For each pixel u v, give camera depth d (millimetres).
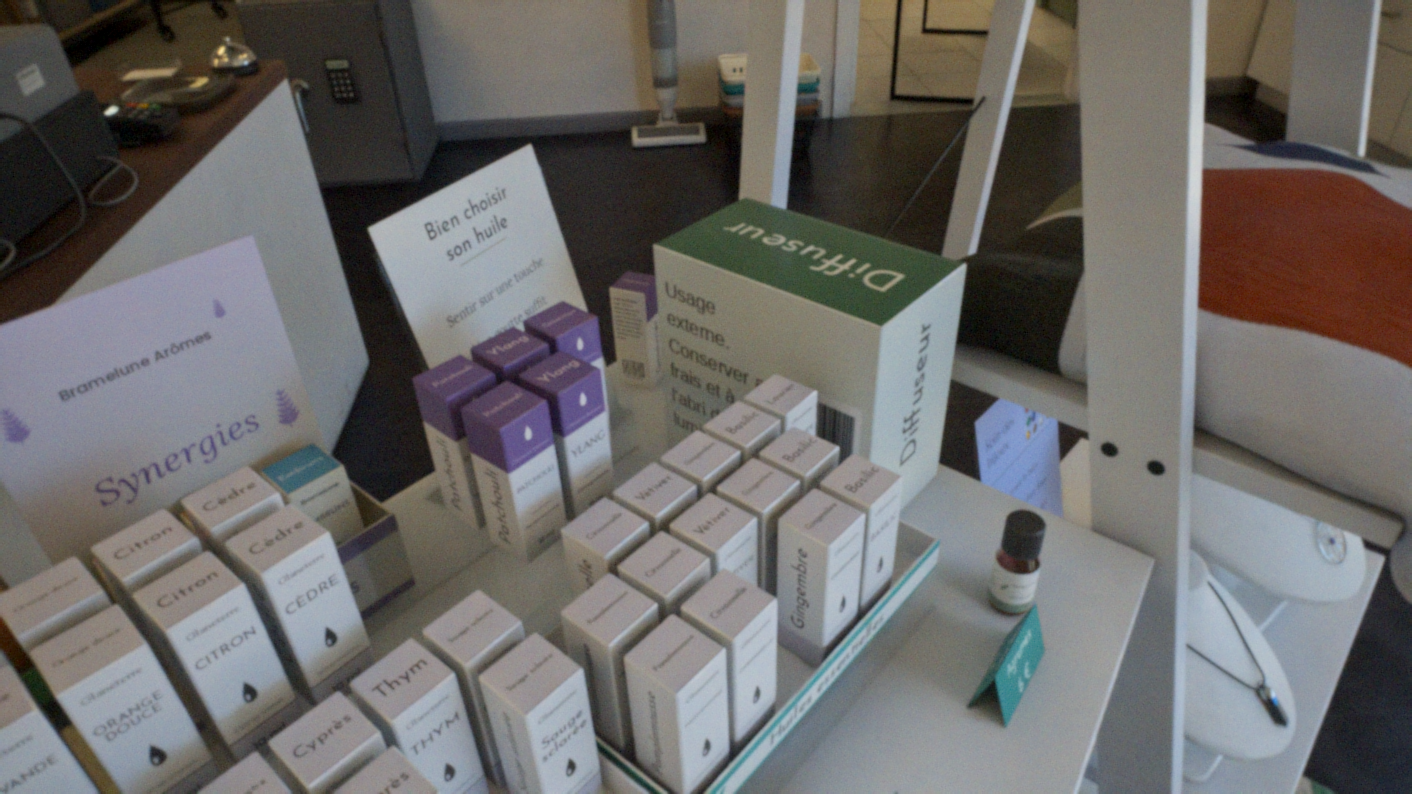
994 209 2841
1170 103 455
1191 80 445
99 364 454
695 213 2894
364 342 2319
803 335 536
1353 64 746
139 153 1398
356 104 3014
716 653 371
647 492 454
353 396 2091
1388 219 614
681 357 621
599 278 2558
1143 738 655
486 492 467
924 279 537
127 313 455
